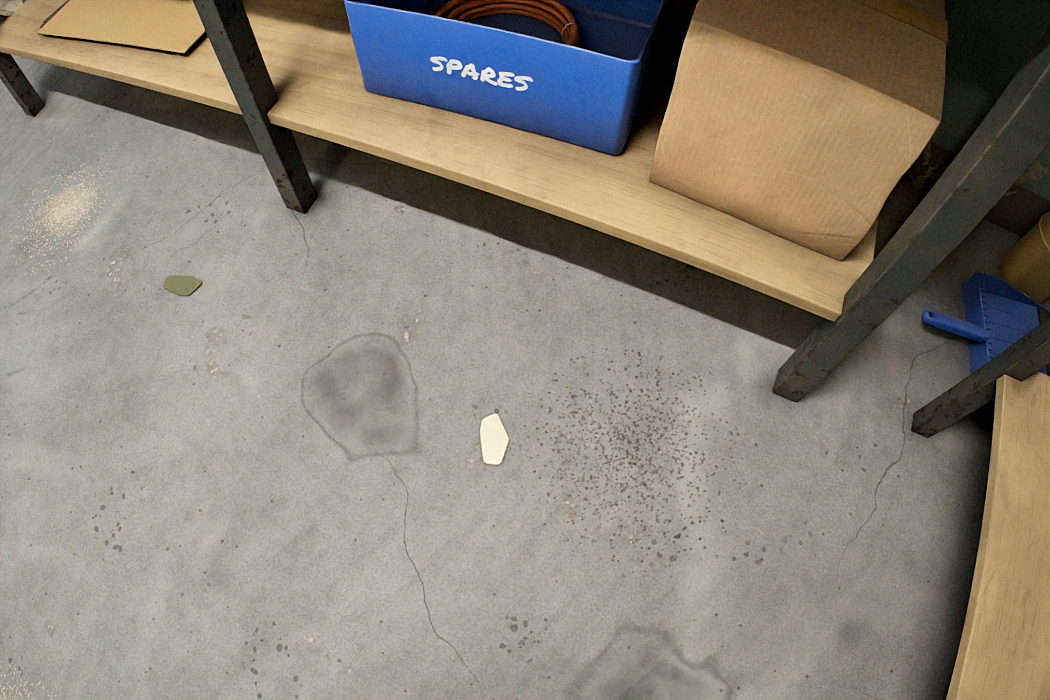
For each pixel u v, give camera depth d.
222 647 0.689
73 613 0.692
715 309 0.909
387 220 0.976
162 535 0.749
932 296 0.926
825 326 0.703
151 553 0.737
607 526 0.769
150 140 1.068
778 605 0.721
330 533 0.760
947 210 0.463
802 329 0.896
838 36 0.518
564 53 0.637
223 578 0.728
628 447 0.816
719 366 0.868
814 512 0.774
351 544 0.755
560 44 0.629
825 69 0.495
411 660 0.693
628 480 0.796
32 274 0.934
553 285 0.924
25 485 0.768
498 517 0.774
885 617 0.707
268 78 0.761
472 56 0.685
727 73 0.550
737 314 0.906
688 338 0.888
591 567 0.746
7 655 0.653
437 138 0.763
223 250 0.951
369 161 1.032
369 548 0.753
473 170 0.740
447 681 0.683
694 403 0.844
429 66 0.721
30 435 0.803
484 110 0.758
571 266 0.940
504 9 0.866
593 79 0.655
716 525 0.769
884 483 0.789
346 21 0.879
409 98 0.784
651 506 0.779
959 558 0.737
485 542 0.759
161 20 0.882
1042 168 0.854
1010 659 0.484
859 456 0.808
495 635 0.708
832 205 0.621
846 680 0.674
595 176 0.737
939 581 0.725
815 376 0.766
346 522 0.767
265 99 0.774
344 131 0.770
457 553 0.753
